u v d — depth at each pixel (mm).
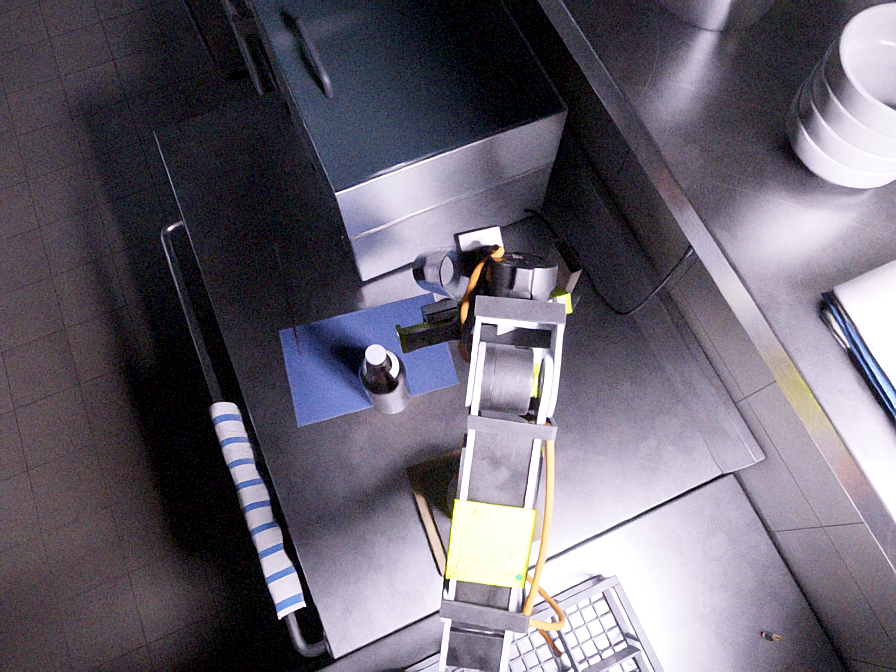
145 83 2331
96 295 2051
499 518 531
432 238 1096
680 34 488
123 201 2166
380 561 992
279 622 1738
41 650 1707
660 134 457
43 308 2034
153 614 1741
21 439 1895
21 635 1719
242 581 1772
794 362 402
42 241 2113
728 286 436
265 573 986
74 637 1719
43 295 2049
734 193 442
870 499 383
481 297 520
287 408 1070
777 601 979
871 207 439
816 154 417
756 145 455
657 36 487
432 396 1080
